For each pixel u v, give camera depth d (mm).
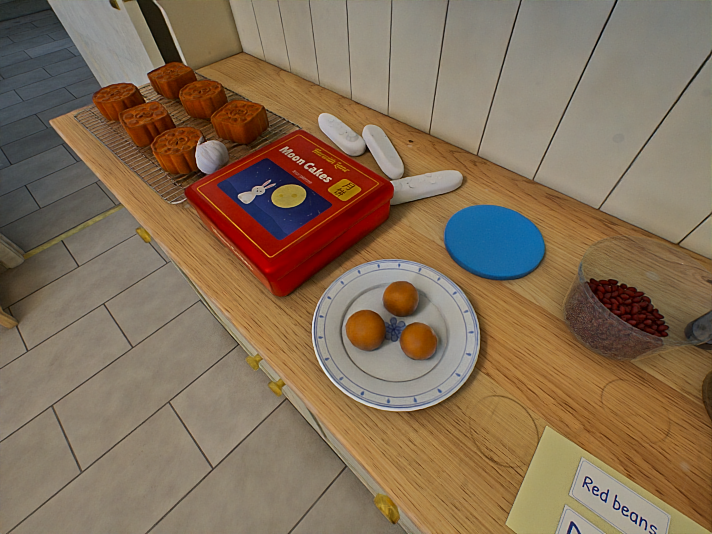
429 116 566
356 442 302
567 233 441
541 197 484
